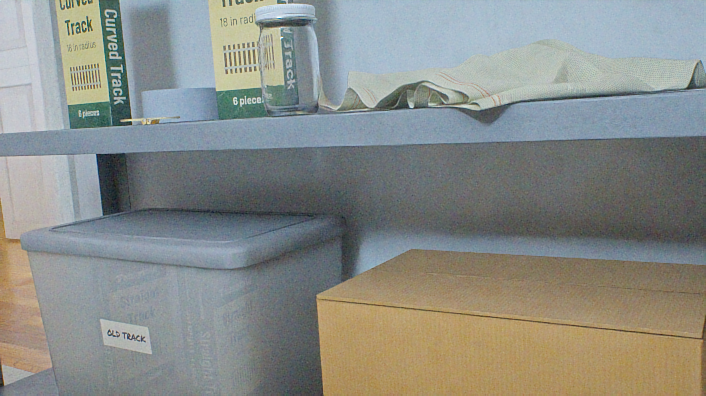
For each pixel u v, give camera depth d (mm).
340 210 976
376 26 901
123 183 1194
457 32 842
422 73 735
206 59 1071
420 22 867
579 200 793
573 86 534
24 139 866
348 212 969
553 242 816
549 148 802
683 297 588
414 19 871
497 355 582
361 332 650
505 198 840
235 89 821
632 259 770
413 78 736
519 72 637
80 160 1276
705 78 625
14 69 3041
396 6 882
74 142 812
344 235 978
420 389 626
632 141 752
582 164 785
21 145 871
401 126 574
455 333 600
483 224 861
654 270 681
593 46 760
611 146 765
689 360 505
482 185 854
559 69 590
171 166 1148
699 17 700
